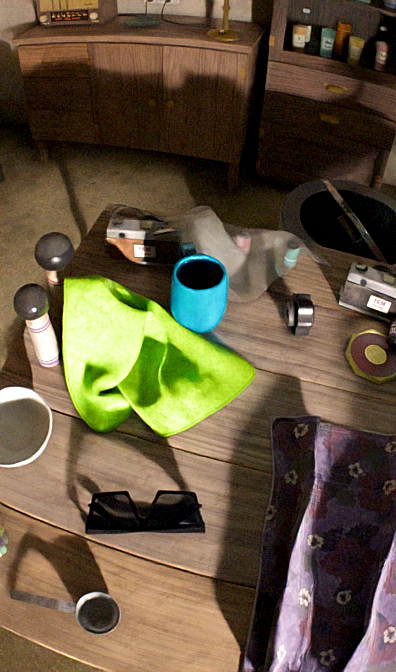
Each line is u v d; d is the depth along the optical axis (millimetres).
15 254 1921
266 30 1810
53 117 2092
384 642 472
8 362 720
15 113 2624
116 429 658
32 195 2186
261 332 770
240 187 2239
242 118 1891
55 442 641
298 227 1052
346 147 1916
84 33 1724
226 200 2168
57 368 716
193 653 474
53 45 1767
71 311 650
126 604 510
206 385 694
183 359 726
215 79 1756
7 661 985
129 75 1830
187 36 1656
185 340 734
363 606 505
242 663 465
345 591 520
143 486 608
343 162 1988
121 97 1929
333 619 498
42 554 542
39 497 590
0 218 2077
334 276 855
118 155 2410
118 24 1808
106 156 2404
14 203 2149
